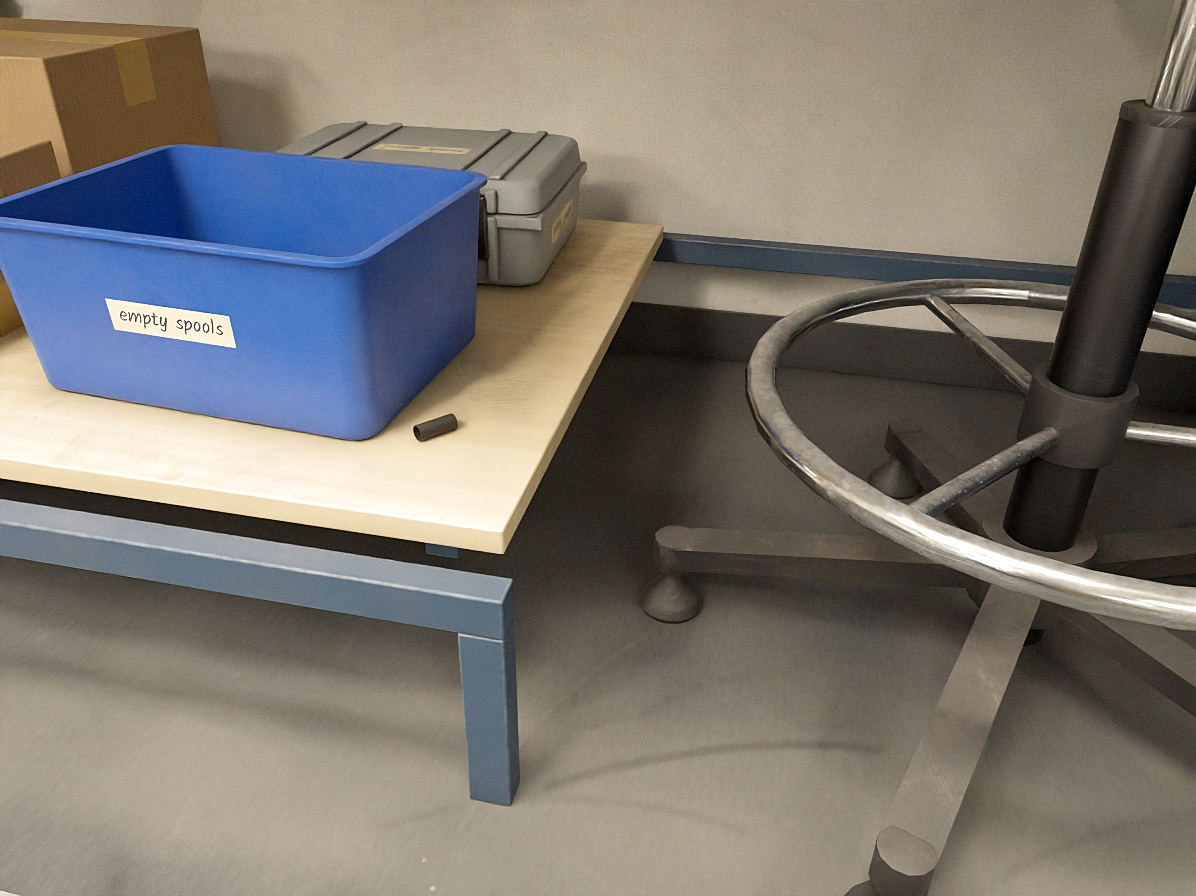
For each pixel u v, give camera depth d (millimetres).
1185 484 1010
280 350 640
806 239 1161
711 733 703
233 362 658
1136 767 681
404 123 1202
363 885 592
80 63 908
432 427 670
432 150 972
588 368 780
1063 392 619
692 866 607
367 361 636
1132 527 940
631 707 724
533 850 615
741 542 775
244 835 622
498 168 899
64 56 889
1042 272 1058
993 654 641
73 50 907
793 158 1117
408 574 574
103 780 659
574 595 838
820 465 557
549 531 921
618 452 1052
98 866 601
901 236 1134
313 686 738
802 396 1175
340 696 730
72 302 672
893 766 678
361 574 573
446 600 561
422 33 1141
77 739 690
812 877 601
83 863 603
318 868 602
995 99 1039
